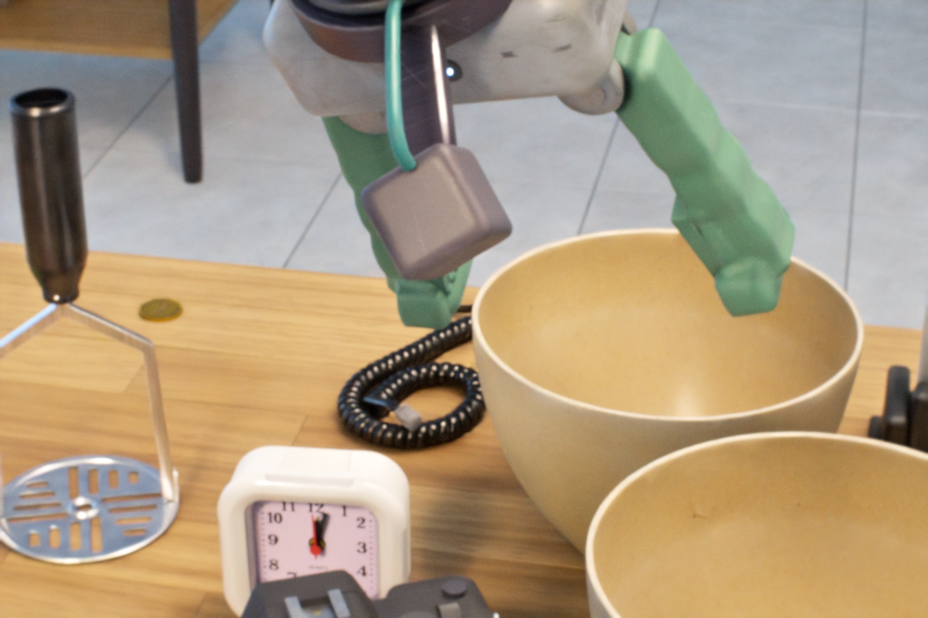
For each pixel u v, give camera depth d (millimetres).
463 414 1063
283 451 901
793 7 4305
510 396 894
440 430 1053
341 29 484
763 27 4196
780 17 4250
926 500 833
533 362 1003
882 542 848
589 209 3425
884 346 1152
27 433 1068
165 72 3972
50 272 925
